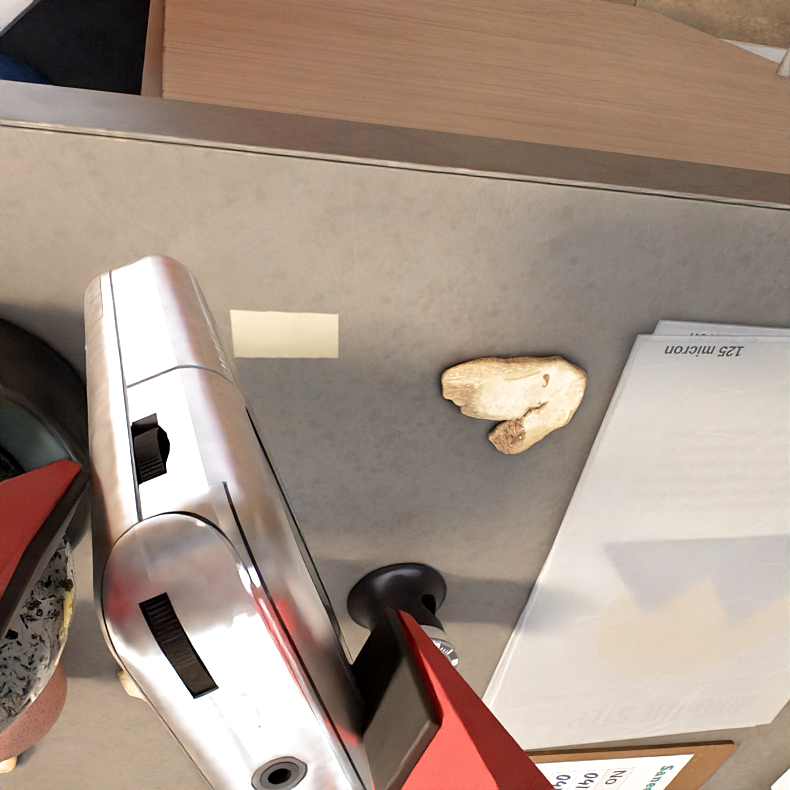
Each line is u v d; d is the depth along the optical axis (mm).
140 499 101
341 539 351
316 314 274
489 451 331
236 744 107
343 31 533
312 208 250
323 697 109
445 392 300
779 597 435
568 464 344
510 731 480
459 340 292
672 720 506
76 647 368
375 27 564
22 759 419
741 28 1118
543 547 378
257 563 94
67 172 231
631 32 774
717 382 323
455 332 289
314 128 259
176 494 99
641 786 562
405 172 248
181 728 103
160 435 114
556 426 321
